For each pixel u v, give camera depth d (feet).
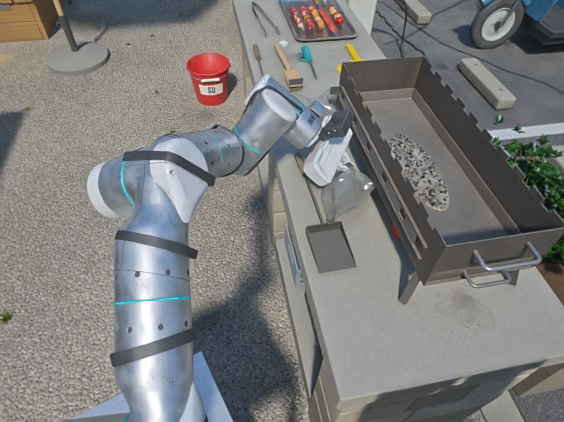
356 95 3.689
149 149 1.925
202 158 2.049
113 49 10.970
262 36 6.060
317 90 5.111
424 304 3.136
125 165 1.952
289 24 6.190
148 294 1.698
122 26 11.899
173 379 1.662
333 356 2.848
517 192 3.023
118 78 10.003
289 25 6.195
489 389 3.637
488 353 2.886
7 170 7.745
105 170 2.021
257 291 6.121
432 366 2.816
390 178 3.152
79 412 4.944
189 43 11.287
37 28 10.996
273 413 4.989
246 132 3.016
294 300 5.671
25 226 6.849
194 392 1.738
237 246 6.671
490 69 10.710
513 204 3.081
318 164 3.329
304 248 3.468
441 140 3.911
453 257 2.617
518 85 10.210
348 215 3.728
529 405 5.113
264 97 2.914
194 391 1.742
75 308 5.865
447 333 2.981
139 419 1.611
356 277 3.286
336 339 2.932
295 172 4.097
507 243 2.613
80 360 5.367
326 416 3.781
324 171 3.355
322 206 3.796
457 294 3.201
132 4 12.952
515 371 2.975
